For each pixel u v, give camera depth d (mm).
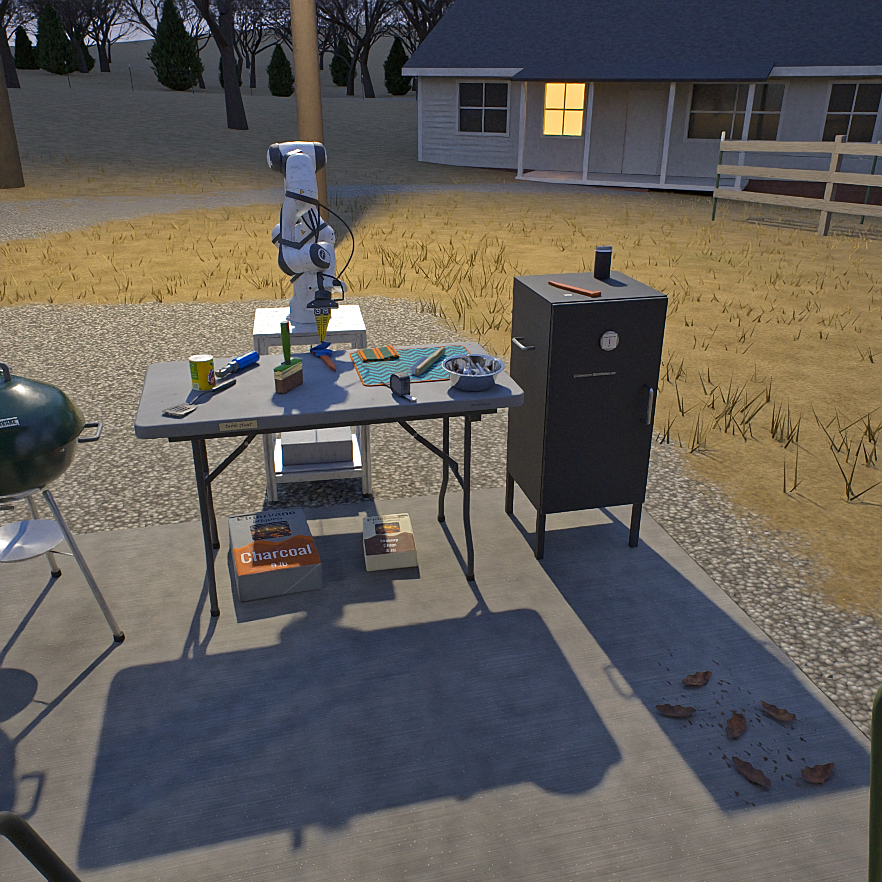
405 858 1972
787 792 2161
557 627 2783
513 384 2792
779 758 2266
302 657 2636
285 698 2465
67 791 2155
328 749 2282
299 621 2808
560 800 2128
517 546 3256
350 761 2243
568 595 2954
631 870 1948
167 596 2940
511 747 2291
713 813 2097
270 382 2798
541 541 3136
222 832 2038
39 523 2774
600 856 1981
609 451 3030
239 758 2253
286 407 2591
